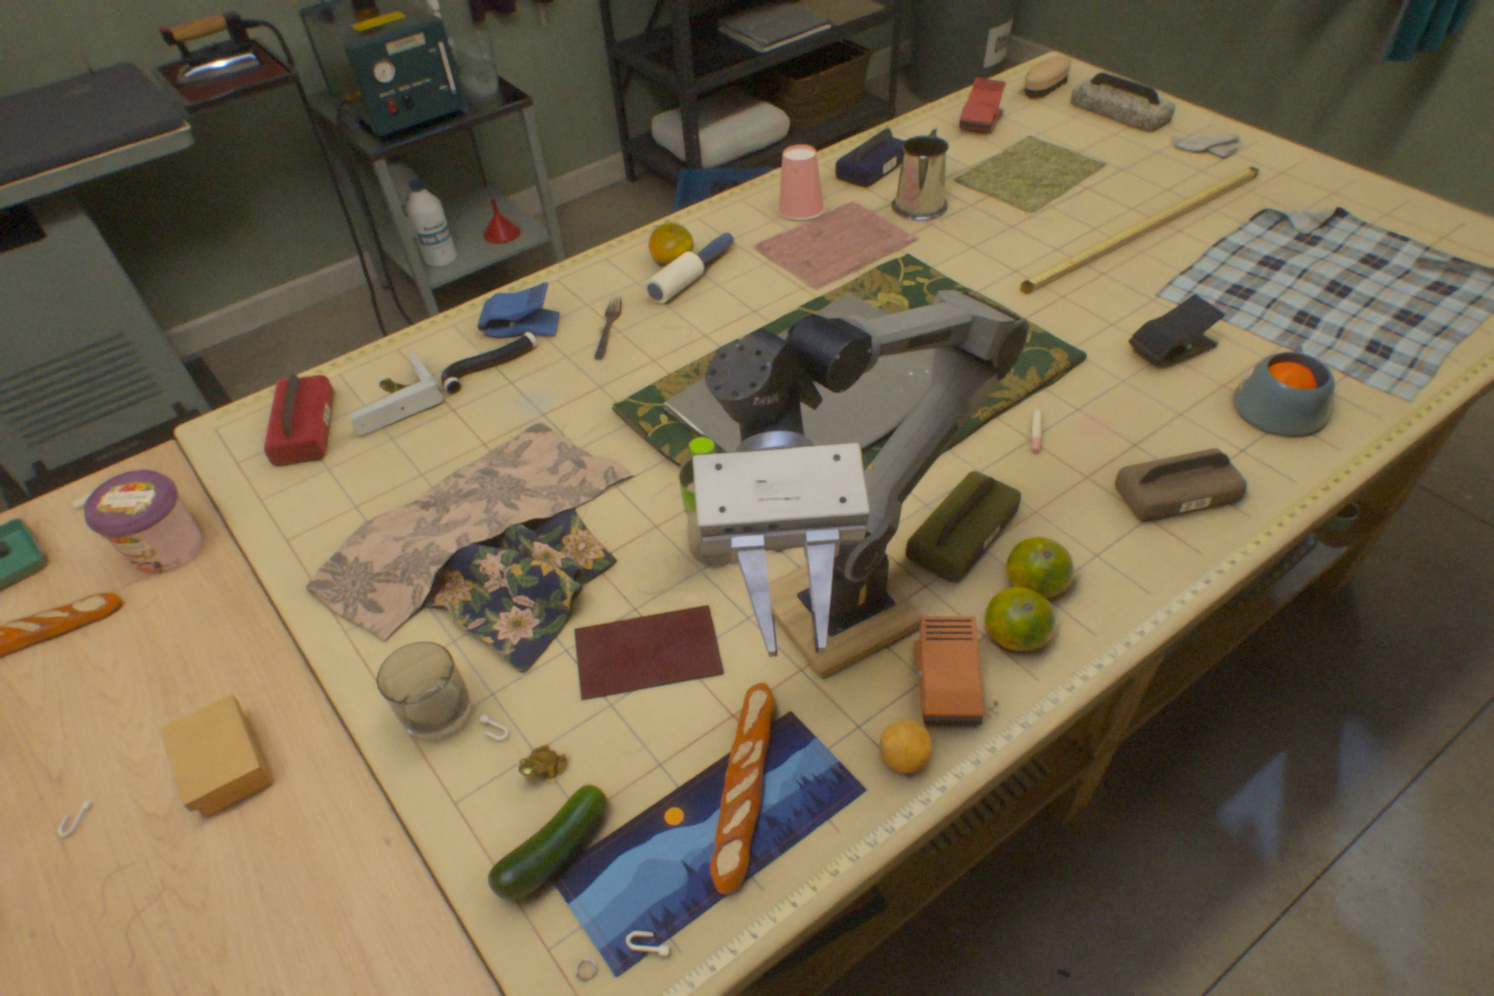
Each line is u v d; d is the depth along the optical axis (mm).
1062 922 1814
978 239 1772
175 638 1287
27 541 1411
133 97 2305
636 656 1203
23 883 1074
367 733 1154
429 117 2643
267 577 1324
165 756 1170
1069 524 1313
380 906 1037
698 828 1052
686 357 1590
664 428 1453
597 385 1555
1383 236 1713
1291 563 1961
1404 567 2313
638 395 1507
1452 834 1886
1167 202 1822
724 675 1183
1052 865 1886
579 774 1105
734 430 1426
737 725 1118
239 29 2357
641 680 1180
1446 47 2942
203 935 1026
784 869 1021
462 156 3271
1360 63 3148
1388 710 2068
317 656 1232
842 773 1086
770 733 1107
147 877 1071
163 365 2636
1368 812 1923
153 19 2538
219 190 2880
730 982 954
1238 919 1802
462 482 1406
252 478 1453
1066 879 1866
